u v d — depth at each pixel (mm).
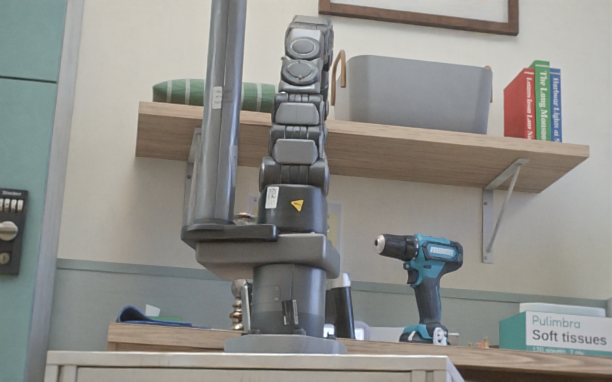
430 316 2004
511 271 2396
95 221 2268
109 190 2290
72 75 2210
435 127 2192
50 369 1328
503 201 2435
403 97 2192
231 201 1532
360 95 2186
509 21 2534
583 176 2485
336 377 1257
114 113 2335
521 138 2310
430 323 1993
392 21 2496
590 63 2564
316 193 1530
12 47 1862
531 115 2305
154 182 2311
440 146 2174
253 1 2458
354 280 2330
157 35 2397
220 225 1492
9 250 1766
